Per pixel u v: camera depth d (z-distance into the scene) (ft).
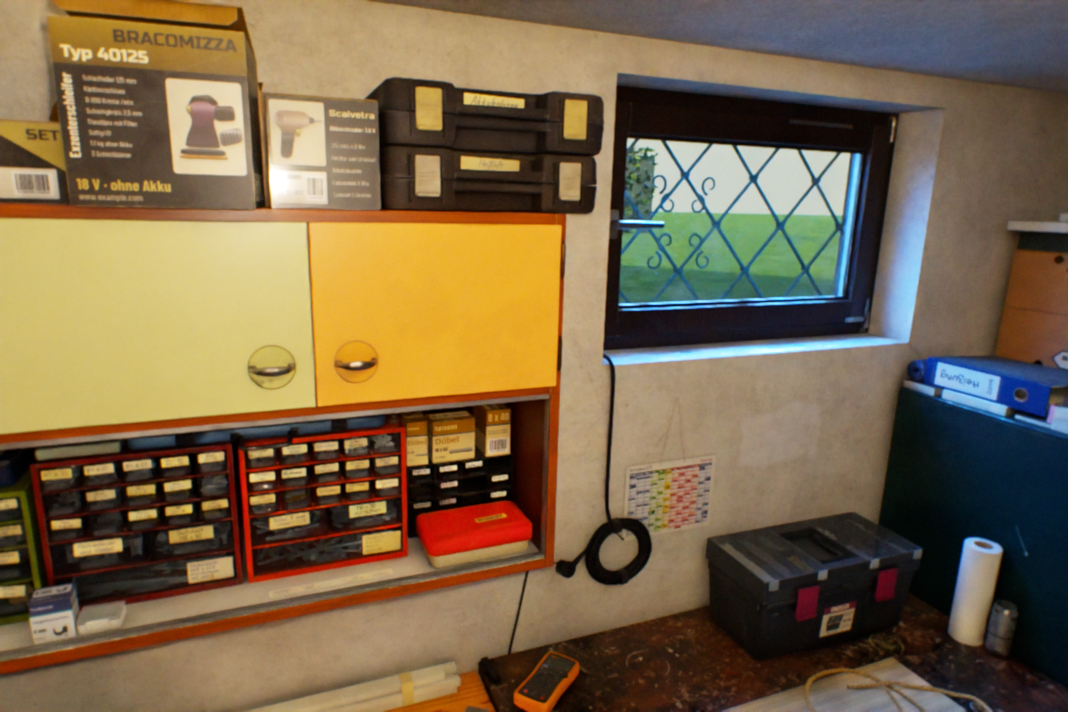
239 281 3.060
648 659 5.382
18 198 2.771
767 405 5.912
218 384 3.124
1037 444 5.293
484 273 3.494
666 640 5.622
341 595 3.627
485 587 5.224
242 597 3.589
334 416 3.398
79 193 2.653
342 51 4.012
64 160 2.800
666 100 5.395
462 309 3.492
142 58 2.614
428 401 3.560
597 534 5.395
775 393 5.916
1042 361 6.415
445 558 3.906
